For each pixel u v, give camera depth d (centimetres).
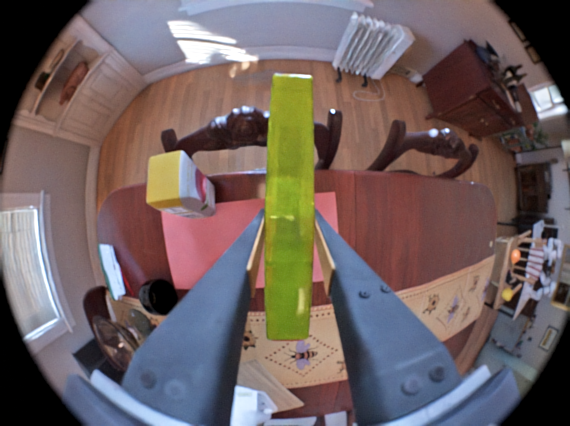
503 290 51.7
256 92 111.1
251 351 42.0
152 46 63.6
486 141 128.7
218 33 74.7
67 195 68.1
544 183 68.6
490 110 62.6
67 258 64.7
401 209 42.7
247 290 6.2
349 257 6.9
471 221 45.3
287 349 42.6
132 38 45.6
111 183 105.7
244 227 40.1
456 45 51.2
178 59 89.2
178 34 63.4
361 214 42.0
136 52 60.8
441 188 43.4
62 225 62.5
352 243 42.2
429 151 39.5
